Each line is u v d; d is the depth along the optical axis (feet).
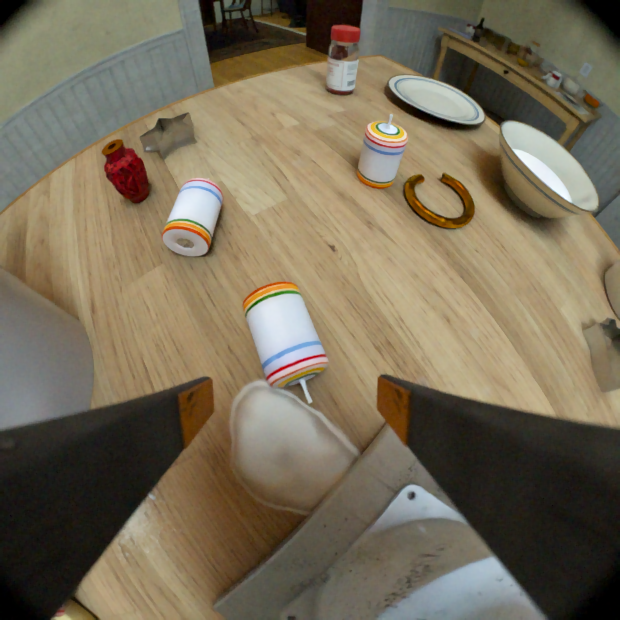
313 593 0.388
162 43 2.678
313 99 1.097
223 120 1.024
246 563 0.460
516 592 0.201
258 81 1.188
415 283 0.727
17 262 0.755
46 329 0.469
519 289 0.730
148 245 0.767
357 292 0.714
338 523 0.466
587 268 0.780
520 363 0.641
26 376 0.379
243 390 0.614
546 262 0.776
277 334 0.531
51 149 2.892
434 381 0.627
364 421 0.593
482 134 1.065
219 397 0.609
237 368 0.636
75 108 2.681
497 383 0.622
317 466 0.552
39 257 0.760
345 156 0.922
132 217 0.812
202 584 0.429
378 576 0.301
